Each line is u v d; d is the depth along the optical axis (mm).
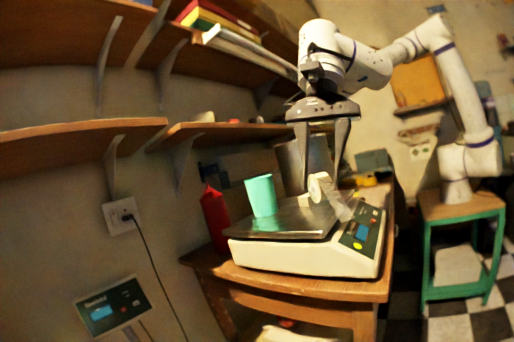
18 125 262
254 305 489
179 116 761
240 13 848
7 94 214
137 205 572
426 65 1296
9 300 142
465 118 568
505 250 715
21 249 233
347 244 318
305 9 1437
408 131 1428
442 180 799
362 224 395
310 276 369
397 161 1539
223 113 974
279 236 364
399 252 1445
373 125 1608
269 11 1057
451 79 544
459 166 676
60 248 339
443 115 1232
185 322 593
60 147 267
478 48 870
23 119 276
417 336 614
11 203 233
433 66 1259
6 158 162
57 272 310
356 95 1639
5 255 182
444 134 1256
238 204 954
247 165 861
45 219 319
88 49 386
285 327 634
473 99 500
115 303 358
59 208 362
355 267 292
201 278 608
